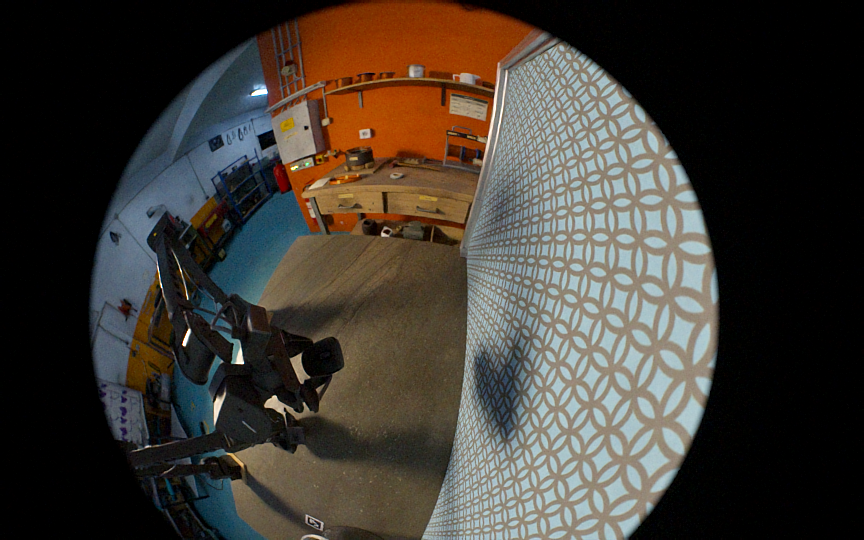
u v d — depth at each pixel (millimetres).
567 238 123
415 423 415
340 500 283
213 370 1032
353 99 467
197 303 1369
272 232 1963
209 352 104
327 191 725
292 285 618
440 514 224
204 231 1233
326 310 566
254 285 1511
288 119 440
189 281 1370
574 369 103
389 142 866
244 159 1485
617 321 56
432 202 747
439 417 421
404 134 790
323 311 565
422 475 341
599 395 60
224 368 105
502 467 151
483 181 390
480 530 83
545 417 122
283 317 555
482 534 72
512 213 266
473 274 545
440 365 487
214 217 1347
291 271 653
